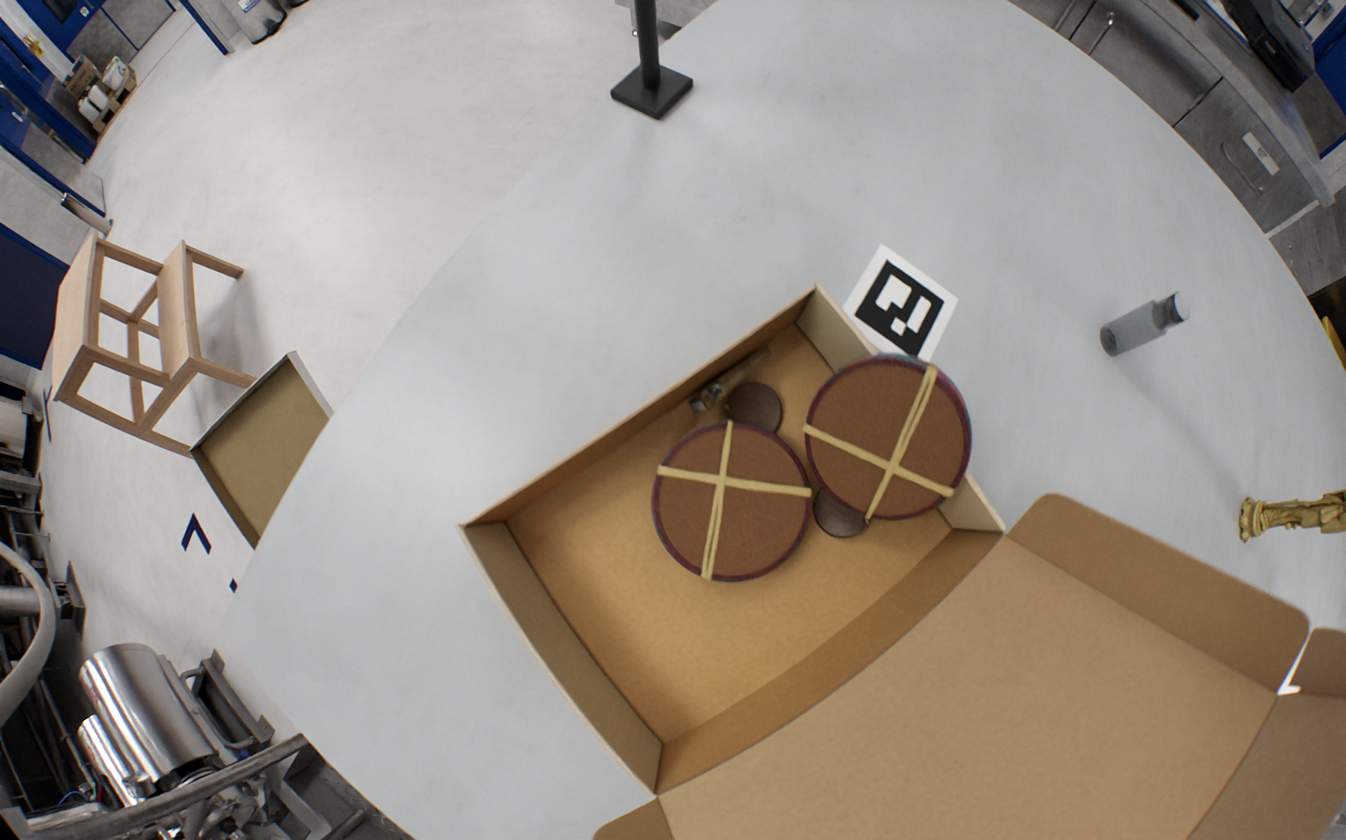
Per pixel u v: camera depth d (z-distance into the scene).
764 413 0.325
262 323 1.161
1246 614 0.070
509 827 0.211
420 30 1.614
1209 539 0.265
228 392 1.079
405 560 0.290
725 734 0.217
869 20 0.486
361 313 1.170
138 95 1.874
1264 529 0.225
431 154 1.356
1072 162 0.419
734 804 0.158
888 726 0.165
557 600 0.283
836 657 0.236
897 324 0.353
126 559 0.811
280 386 0.840
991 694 0.149
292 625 0.260
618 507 0.307
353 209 1.294
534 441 0.324
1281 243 0.938
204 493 0.957
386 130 1.407
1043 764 0.102
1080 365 0.338
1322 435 0.276
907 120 0.427
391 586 0.282
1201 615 0.093
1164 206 0.406
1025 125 0.435
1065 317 0.354
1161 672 0.096
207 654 0.755
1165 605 0.114
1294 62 0.344
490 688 0.259
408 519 0.302
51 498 0.801
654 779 0.194
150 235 1.322
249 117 1.520
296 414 0.855
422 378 0.339
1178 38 0.451
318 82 1.549
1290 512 0.192
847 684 0.201
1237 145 0.474
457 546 0.297
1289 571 0.217
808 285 0.364
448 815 0.209
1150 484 0.295
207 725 0.522
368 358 1.125
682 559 0.262
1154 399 0.324
